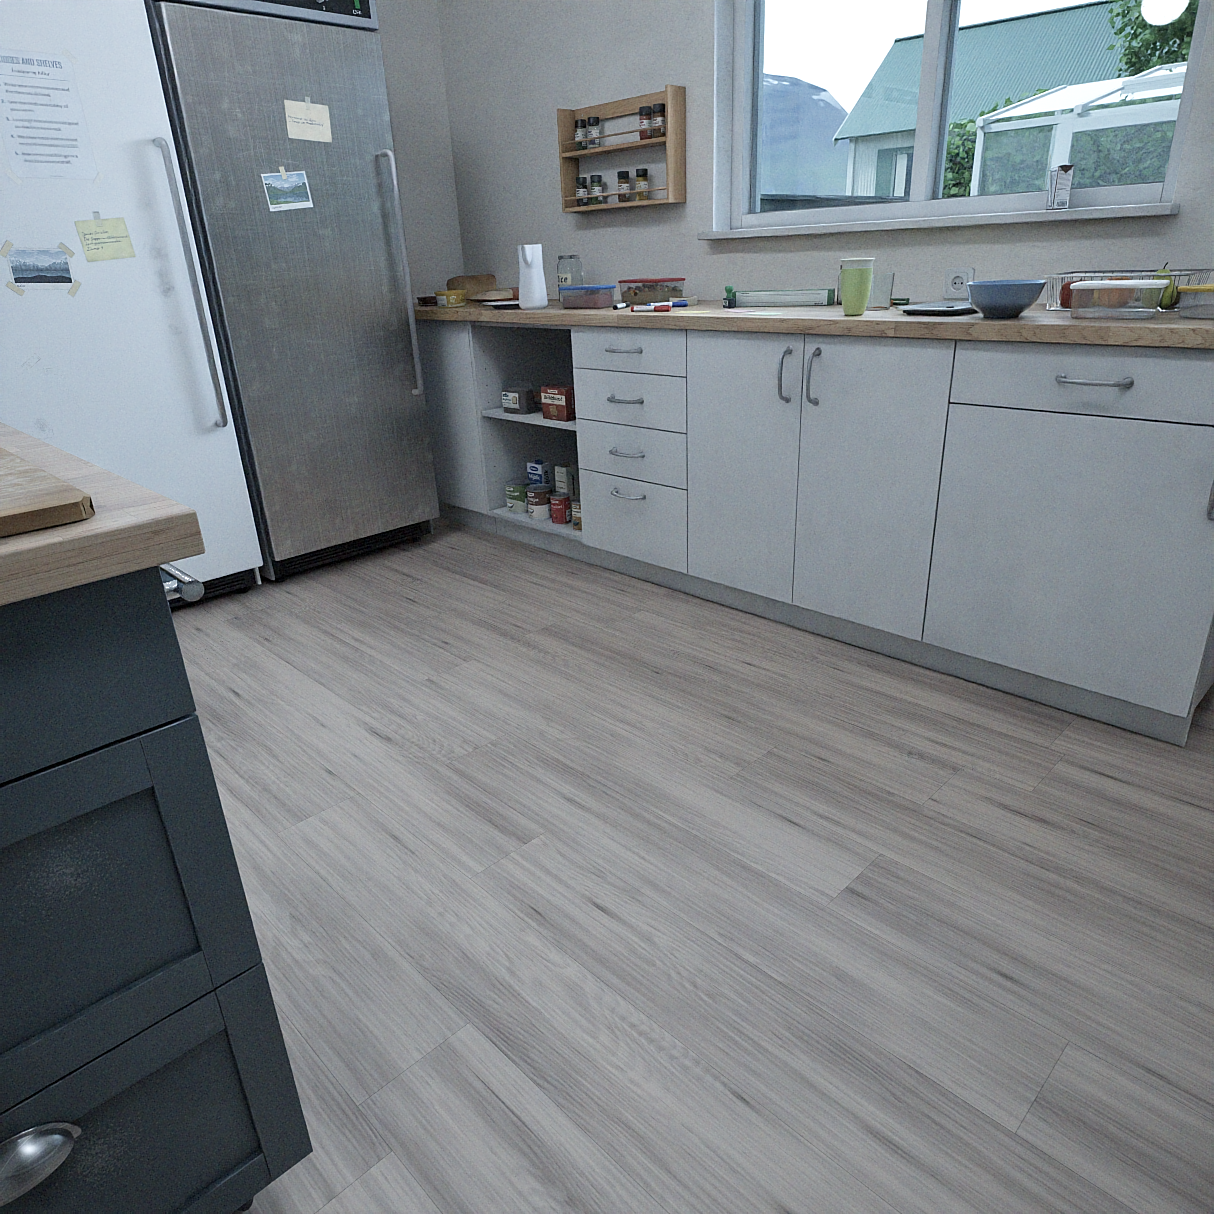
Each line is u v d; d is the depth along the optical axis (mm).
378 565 3275
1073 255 2213
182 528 683
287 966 1419
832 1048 1230
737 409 2414
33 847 695
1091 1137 1093
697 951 1410
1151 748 1901
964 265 2412
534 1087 1193
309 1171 1096
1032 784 1797
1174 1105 1128
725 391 2425
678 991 1336
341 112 2771
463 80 3627
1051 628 1967
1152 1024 1244
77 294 2392
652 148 3046
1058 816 1695
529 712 2172
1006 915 1455
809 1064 1208
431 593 2976
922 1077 1181
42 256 2314
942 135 2493
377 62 2811
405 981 1378
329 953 1441
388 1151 1116
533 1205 1045
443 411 3500
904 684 2223
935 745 1950
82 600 667
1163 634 1802
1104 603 1868
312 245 2815
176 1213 877
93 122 2318
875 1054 1218
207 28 2452
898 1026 1259
